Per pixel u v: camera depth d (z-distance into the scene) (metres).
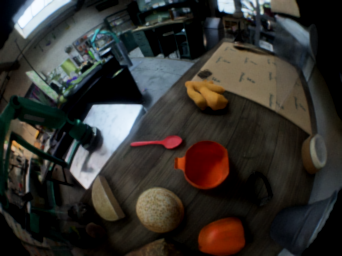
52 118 0.331
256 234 0.113
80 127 0.502
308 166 0.108
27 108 0.178
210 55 0.447
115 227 0.205
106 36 2.865
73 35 1.918
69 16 1.228
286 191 0.130
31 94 1.031
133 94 1.711
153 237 0.178
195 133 0.279
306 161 0.118
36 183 1.321
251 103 0.268
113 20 2.450
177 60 2.202
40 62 1.469
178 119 0.314
